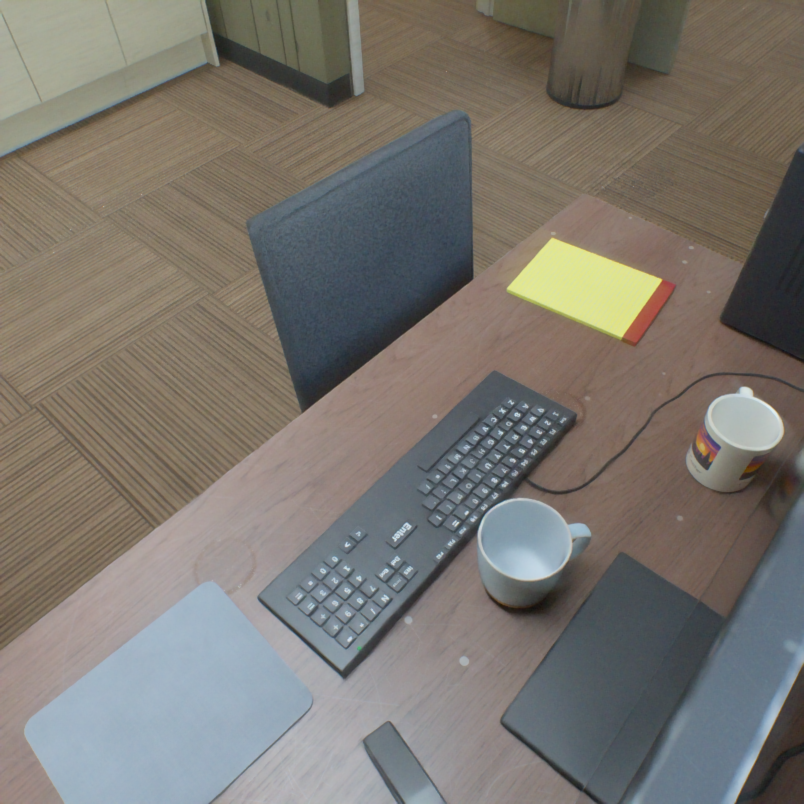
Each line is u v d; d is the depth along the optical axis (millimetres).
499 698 713
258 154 2662
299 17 2661
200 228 2387
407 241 1161
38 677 739
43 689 731
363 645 731
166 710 711
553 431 892
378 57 3122
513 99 2863
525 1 3148
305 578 782
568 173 2529
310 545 814
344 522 830
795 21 3232
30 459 1806
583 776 656
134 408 1902
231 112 2860
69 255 2317
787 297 927
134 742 693
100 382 1964
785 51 3055
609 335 1023
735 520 831
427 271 1235
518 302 1072
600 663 720
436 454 881
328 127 2768
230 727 699
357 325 1174
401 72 3031
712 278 1094
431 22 3328
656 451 895
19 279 2248
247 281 2212
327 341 1142
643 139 2654
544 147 2638
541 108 2814
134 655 746
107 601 789
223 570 809
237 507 861
